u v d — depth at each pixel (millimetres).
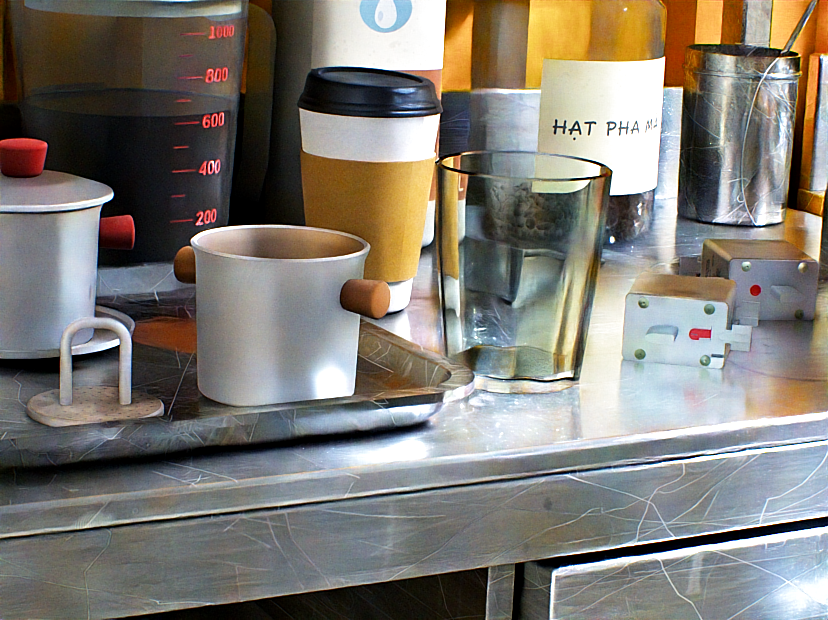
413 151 948
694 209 1246
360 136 937
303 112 954
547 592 794
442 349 914
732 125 1222
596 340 943
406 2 1081
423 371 823
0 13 1123
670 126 1309
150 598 715
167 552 714
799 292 988
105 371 837
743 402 851
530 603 806
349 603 914
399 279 965
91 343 860
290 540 736
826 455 846
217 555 723
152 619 1250
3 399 790
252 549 729
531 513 782
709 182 1235
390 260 958
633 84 1137
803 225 1251
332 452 758
